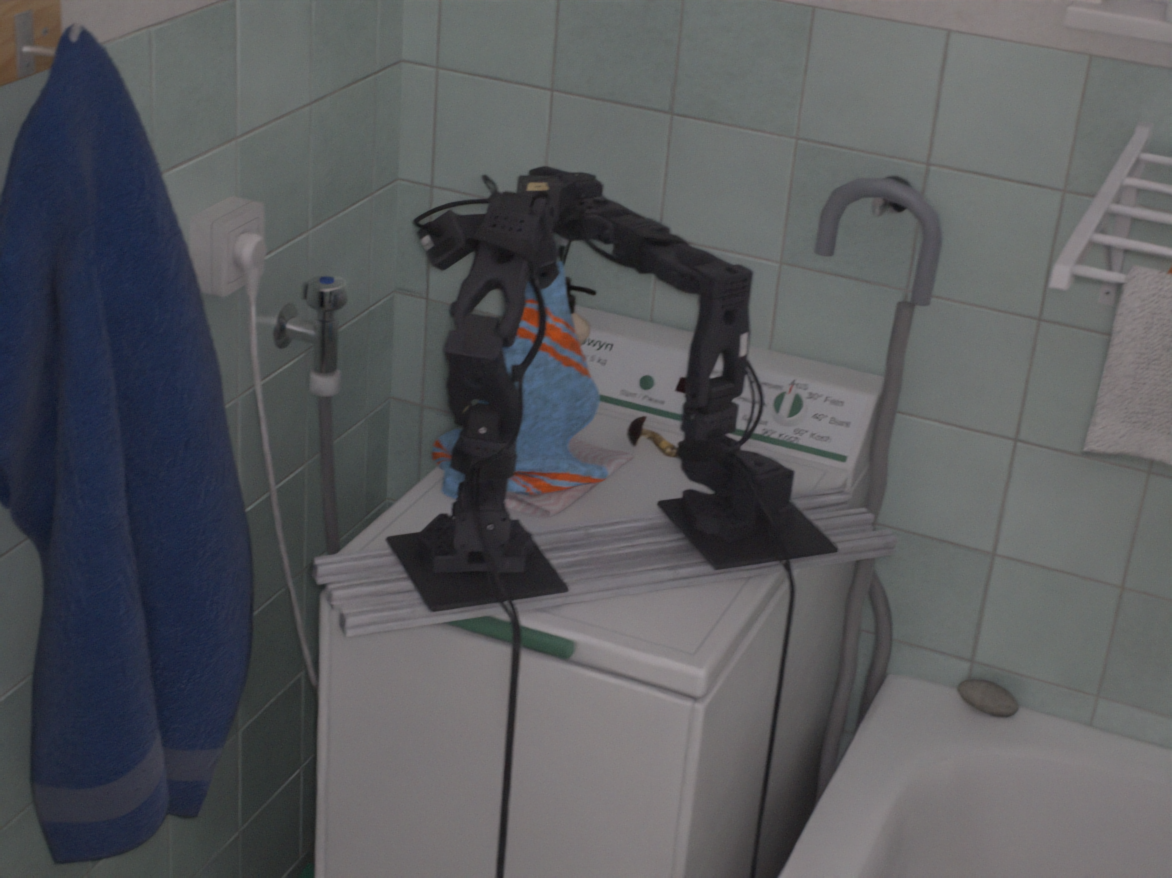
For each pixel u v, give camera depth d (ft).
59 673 5.886
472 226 6.176
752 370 6.452
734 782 6.447
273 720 7.992
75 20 5.683
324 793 6.549
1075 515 7.269
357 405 8.014
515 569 6.018
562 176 6.681
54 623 5.832
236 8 6.452
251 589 6.273
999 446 7.283
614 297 7.684
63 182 5.342
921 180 7.005
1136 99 6.599
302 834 8.535
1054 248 6.915
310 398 7.609
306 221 7.235
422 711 6.234
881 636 7.729
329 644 6.292
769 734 6.796
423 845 6.457
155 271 5.622
